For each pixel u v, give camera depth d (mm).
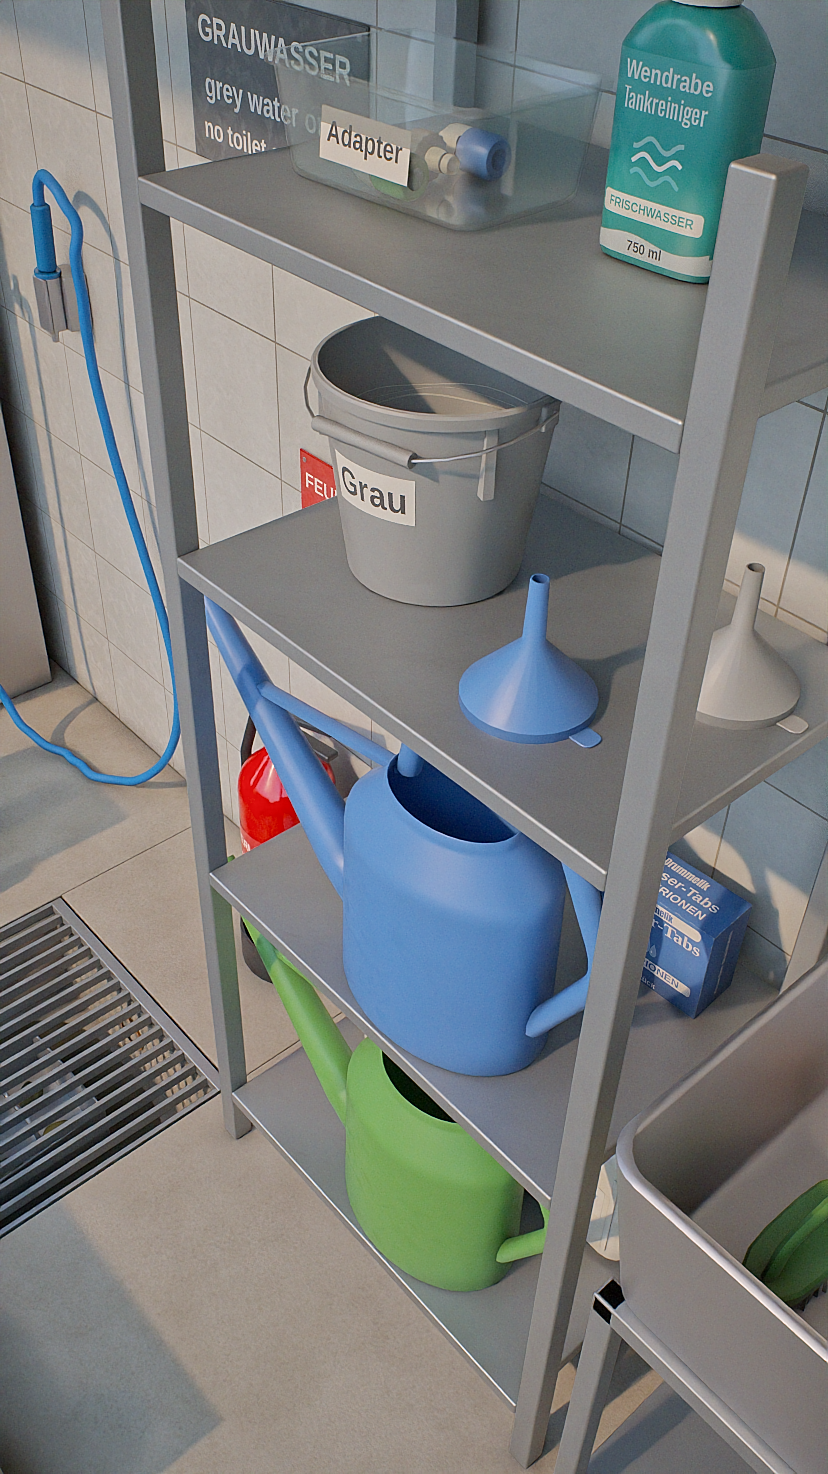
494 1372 1545
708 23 811
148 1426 1602
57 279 1996
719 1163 1148
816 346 821
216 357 1823
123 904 2274
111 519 2306
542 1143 1285
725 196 653
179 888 2308
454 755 1060
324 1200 1726
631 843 922
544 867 1224
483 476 1116
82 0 1714
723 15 810
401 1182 1523
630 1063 1362
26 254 2136
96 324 2052
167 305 1136
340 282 913
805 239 980
